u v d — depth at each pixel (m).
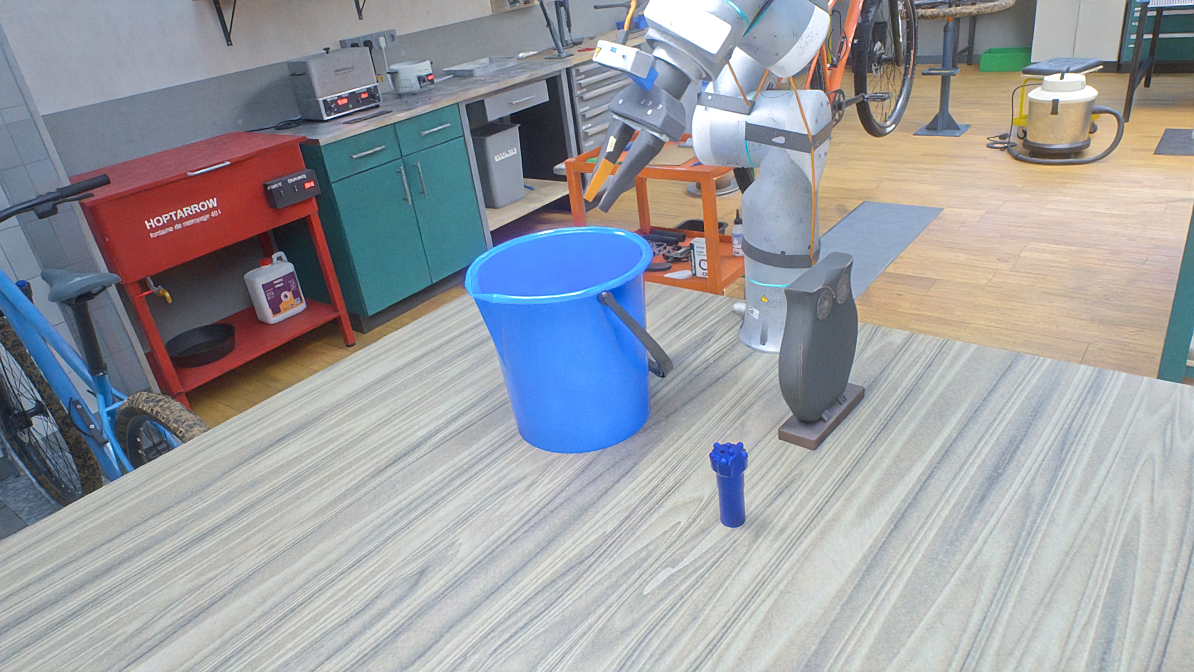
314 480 1.197
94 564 1.085
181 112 3.314
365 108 3.689
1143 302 2.961
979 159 4.720
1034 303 3.061
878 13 7.535
